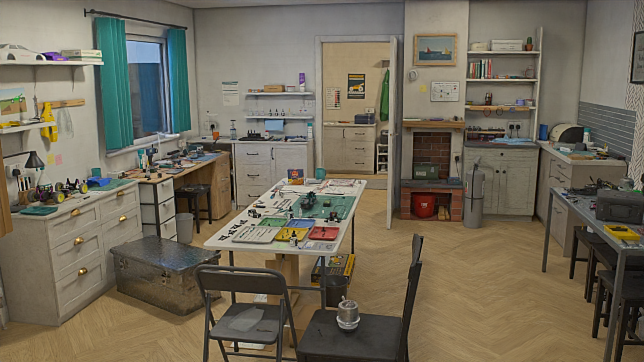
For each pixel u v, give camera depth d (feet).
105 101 14.066
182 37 18.079
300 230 9.645
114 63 14.131
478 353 9.763
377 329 7.823
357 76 27.316
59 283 10.692
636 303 8.871
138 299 12.173
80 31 13.257
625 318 8.922
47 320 10.808
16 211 10.463
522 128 18.944
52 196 10.904
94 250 11.961
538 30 17.826
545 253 13.570
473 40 18.577
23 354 9.690
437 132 19.423
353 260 13.492
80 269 11.393
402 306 11.807
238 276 7.466
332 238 9.063
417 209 18.921
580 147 15.810
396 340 7.492
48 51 12.081
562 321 10.955
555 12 17.888
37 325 10.855
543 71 18.387
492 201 18.253
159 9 17.431
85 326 10.848
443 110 18.542
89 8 13.586
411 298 6.807
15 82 11.069
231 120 19.858
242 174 19.757
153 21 16.326
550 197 13.235
